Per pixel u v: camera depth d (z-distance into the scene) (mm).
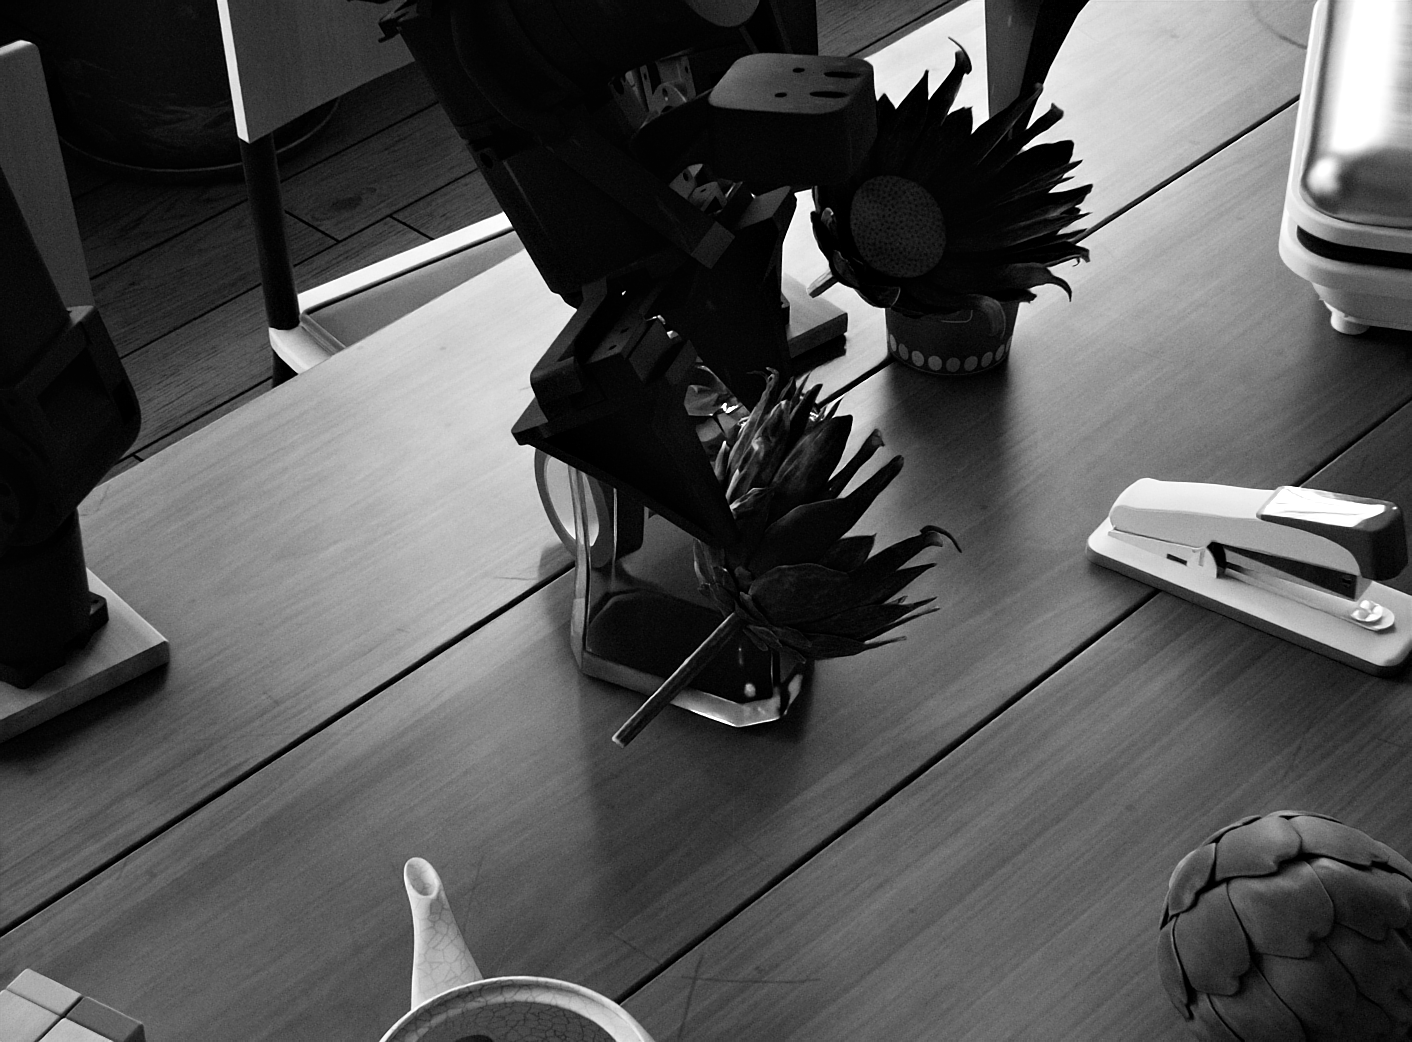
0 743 1295
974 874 1245
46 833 1258
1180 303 1549
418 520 1413
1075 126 1675
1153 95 1700
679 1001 1192
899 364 1508
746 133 1030
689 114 1057
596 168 1052
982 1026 1183
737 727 1310
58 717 1311
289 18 1933
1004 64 1199
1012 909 1230
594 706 1319
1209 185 1632
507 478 1437
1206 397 1490
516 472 1441
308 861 1247
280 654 1343
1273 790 1284
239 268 2896
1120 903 1234
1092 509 1424
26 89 1706
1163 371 1506
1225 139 1666
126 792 1277
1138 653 1348
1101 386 1496
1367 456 1456
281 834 1259
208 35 2905
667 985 1198
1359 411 1483
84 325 1247
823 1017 1186
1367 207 1453
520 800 1275
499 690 1326
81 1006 1118
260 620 1360
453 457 1449
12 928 1220
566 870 1245
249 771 1288
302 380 1494
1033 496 1431
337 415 1473
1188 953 1126
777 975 1203
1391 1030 1107
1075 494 1432
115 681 1321
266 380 2765
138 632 1334
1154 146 1660
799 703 1322
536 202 1062
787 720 1313
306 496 1426
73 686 1308
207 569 1386
